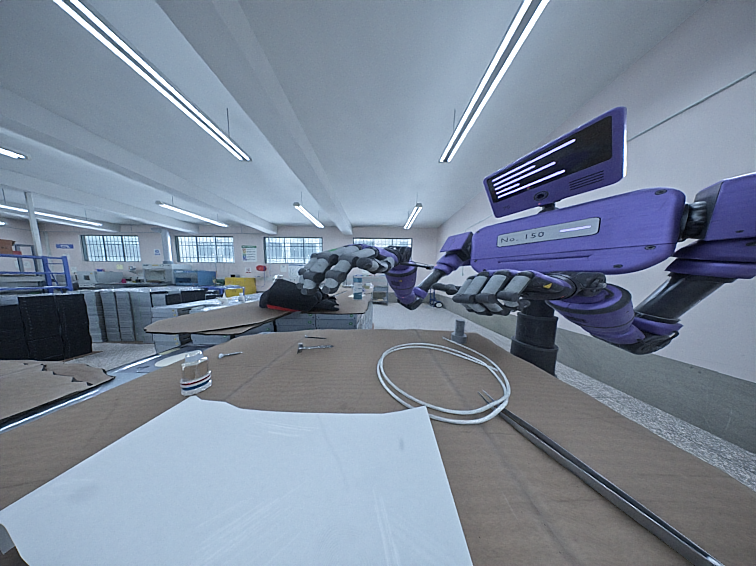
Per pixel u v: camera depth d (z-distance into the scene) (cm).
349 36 104.8
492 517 8.9
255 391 18.4
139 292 185.2
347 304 75.4
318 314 62.6
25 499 8.0
